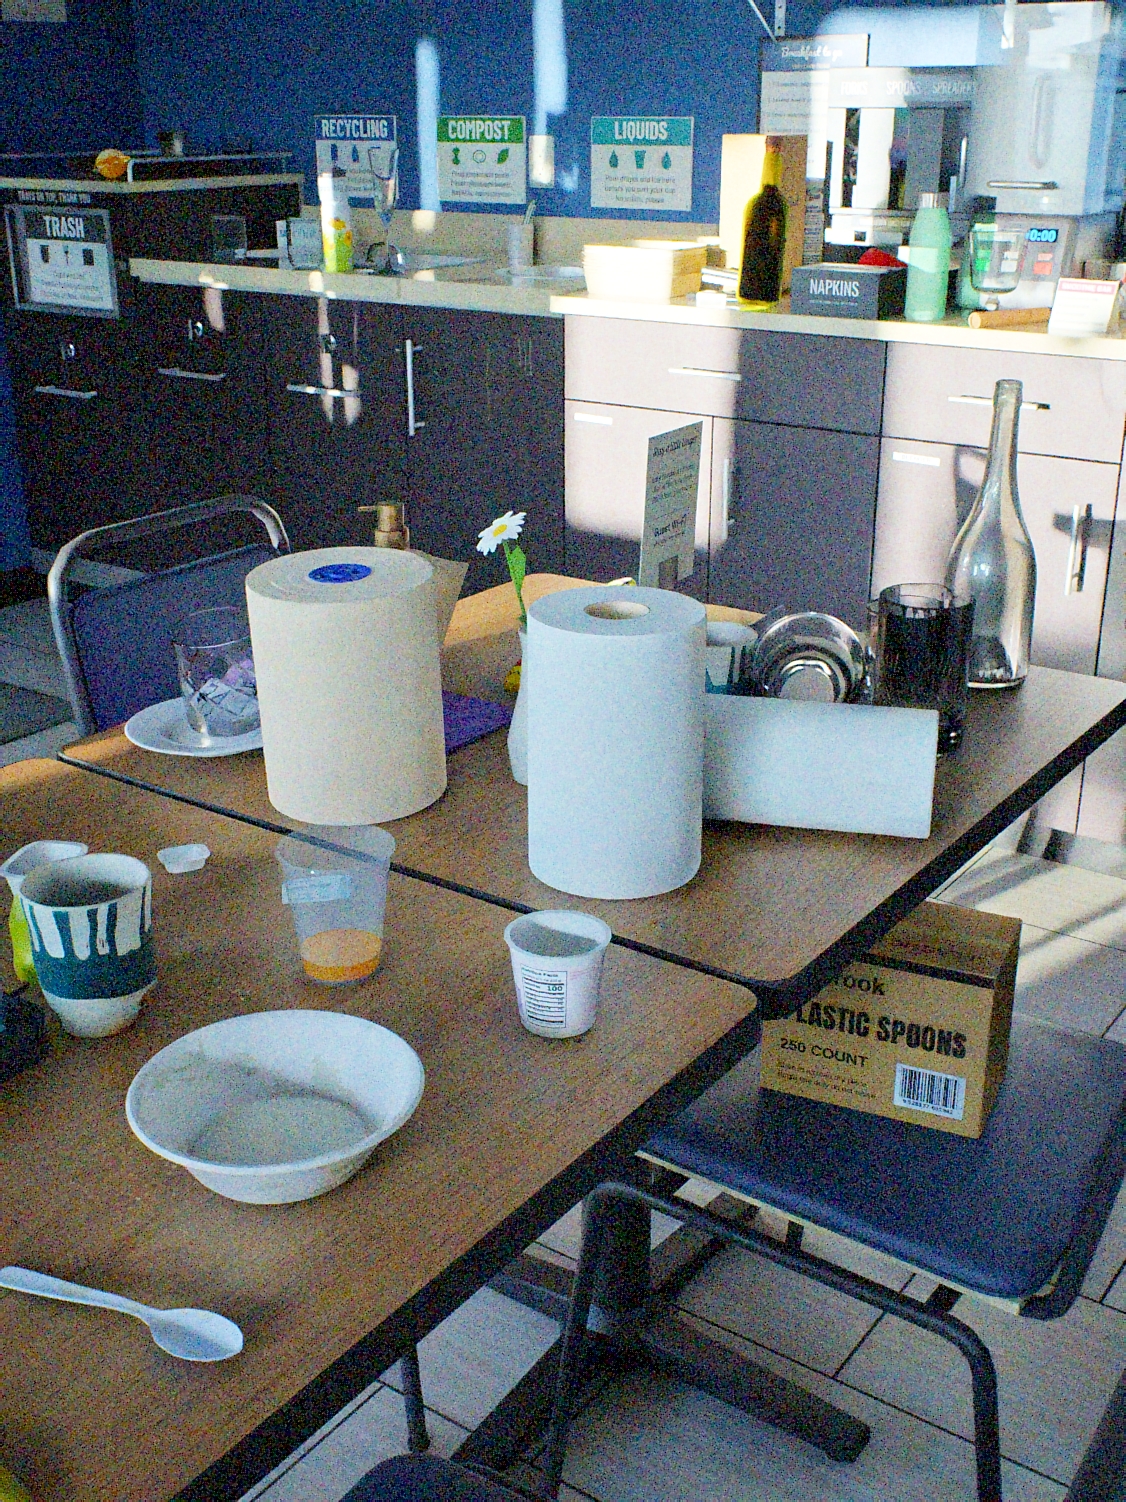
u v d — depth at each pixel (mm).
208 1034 973
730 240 3175
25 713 3778
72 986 1023
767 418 3016
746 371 3012
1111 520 2707
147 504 4193
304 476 3843
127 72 4552
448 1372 1833
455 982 1120
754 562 3123
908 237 3149
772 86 3519
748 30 3524
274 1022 988
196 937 1181
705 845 1324
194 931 1189
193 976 1128
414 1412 1712
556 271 3713
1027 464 2761
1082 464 2707
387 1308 819
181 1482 716
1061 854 3038
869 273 2821
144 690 1853
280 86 4307
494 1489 1094
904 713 1309
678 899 1235
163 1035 1058
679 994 1104
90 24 4425
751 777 1311
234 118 4431
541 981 1034
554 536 3474
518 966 1042
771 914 1212
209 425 3976
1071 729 1565
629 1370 1817
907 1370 1835
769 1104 1502
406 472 3658
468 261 3799
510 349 3395
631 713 1179
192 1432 743
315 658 1302
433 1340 1880
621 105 3751
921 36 3318
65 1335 801
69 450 4307
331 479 3796
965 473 2828
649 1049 1041
